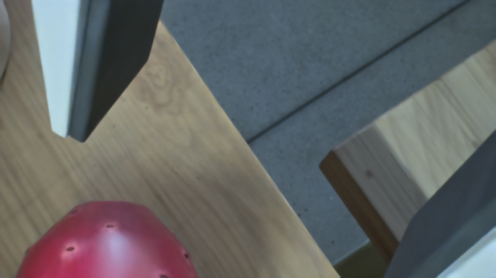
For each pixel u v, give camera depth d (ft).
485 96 1.175
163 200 0.884
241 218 0.888
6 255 0.854
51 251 0.716
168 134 0.904
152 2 0.297
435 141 1.150
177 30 3.974
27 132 0.889
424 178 1.134
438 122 1.158
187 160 0.898
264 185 0.900
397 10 4.116
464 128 1.159
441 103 1.165
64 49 0.271
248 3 4.047
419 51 4.071
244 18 4.024
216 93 3.912
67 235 0.722
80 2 0.249
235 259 0.876
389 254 1.155
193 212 0.884
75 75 0.285
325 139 3.906
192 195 0.889
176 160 0.897
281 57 3.991
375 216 1.121
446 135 1.154
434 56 4.072
